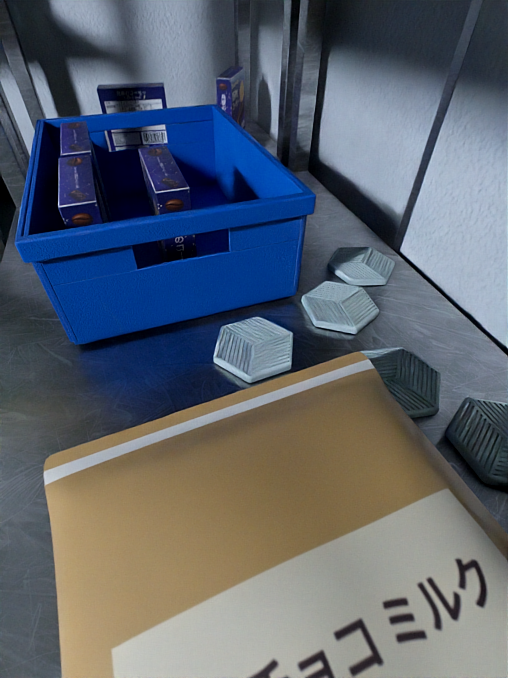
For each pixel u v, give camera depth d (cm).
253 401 32.8
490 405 39.6
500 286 48.3
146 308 46.0
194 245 48.1
